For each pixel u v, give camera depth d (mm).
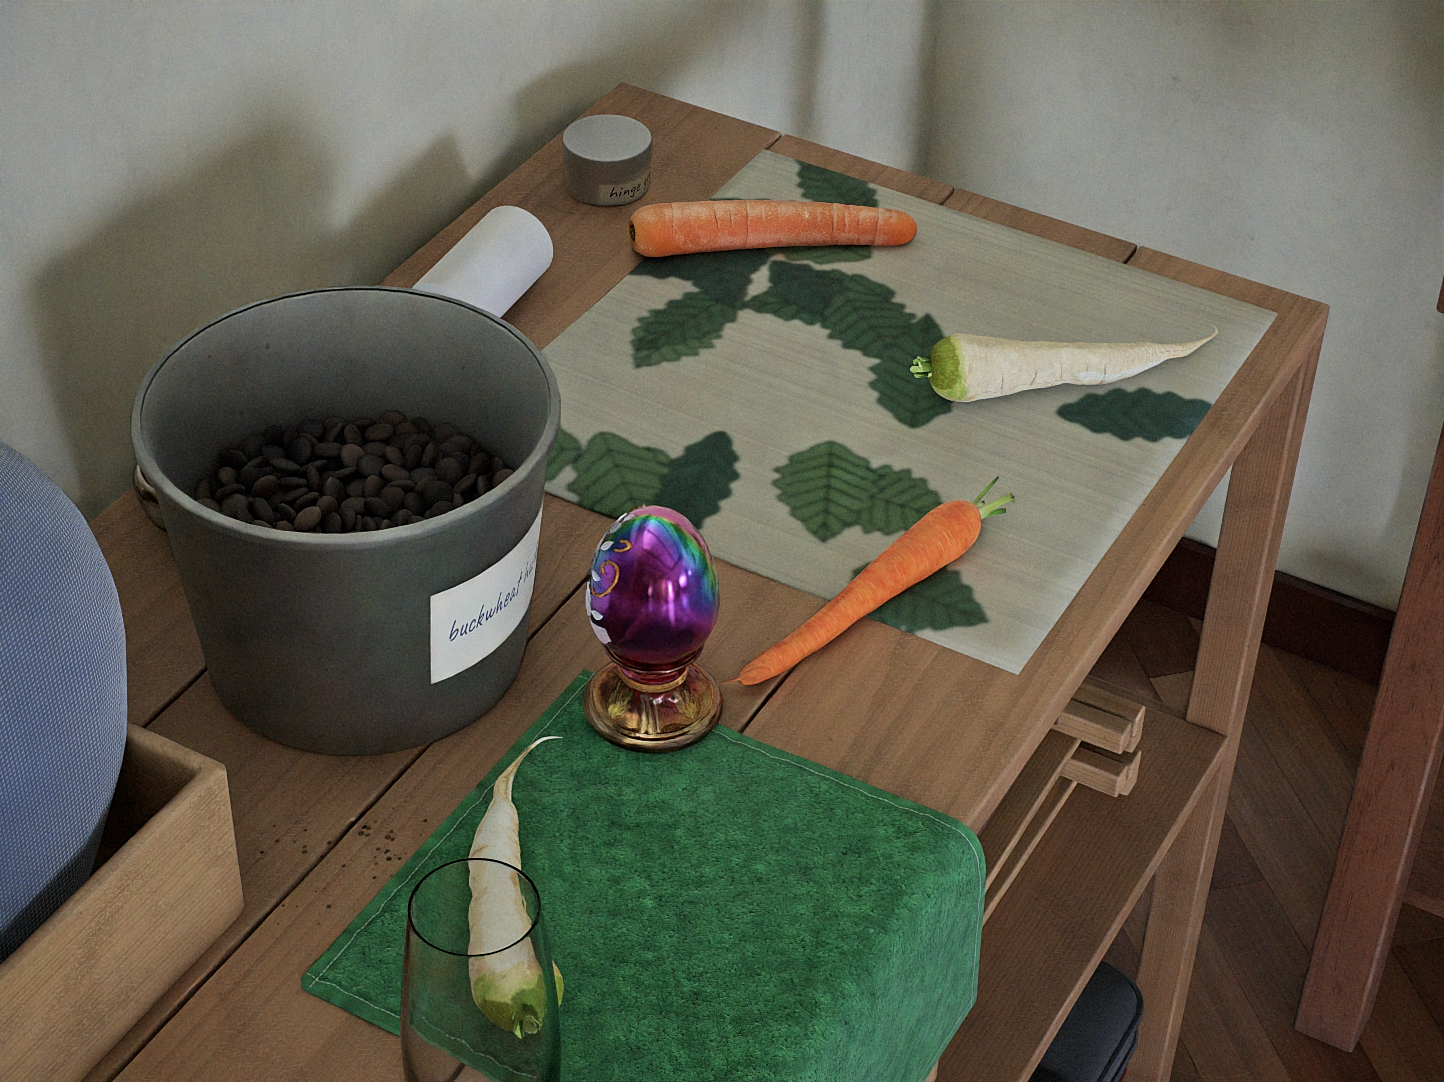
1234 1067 2276
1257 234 2441
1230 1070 2273
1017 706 1420
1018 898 1799
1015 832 1779
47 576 1103
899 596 1484
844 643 1456
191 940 1256
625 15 1932
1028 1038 1706
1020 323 1691
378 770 1371
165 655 1435
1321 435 2531
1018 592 1489
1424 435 2472
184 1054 1226
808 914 1295
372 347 1429
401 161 1727
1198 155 2425
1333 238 2403
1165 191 2465
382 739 1368
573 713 1401
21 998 1143
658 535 1312
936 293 1715
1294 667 2671
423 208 1772
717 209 1724
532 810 1345
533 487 1326
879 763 1384
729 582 1493
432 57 1717
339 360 1430
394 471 1394
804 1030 1239
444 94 1746
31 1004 1151
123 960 1207
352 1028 1240
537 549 1385
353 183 1685
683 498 1546
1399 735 2062
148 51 1455
